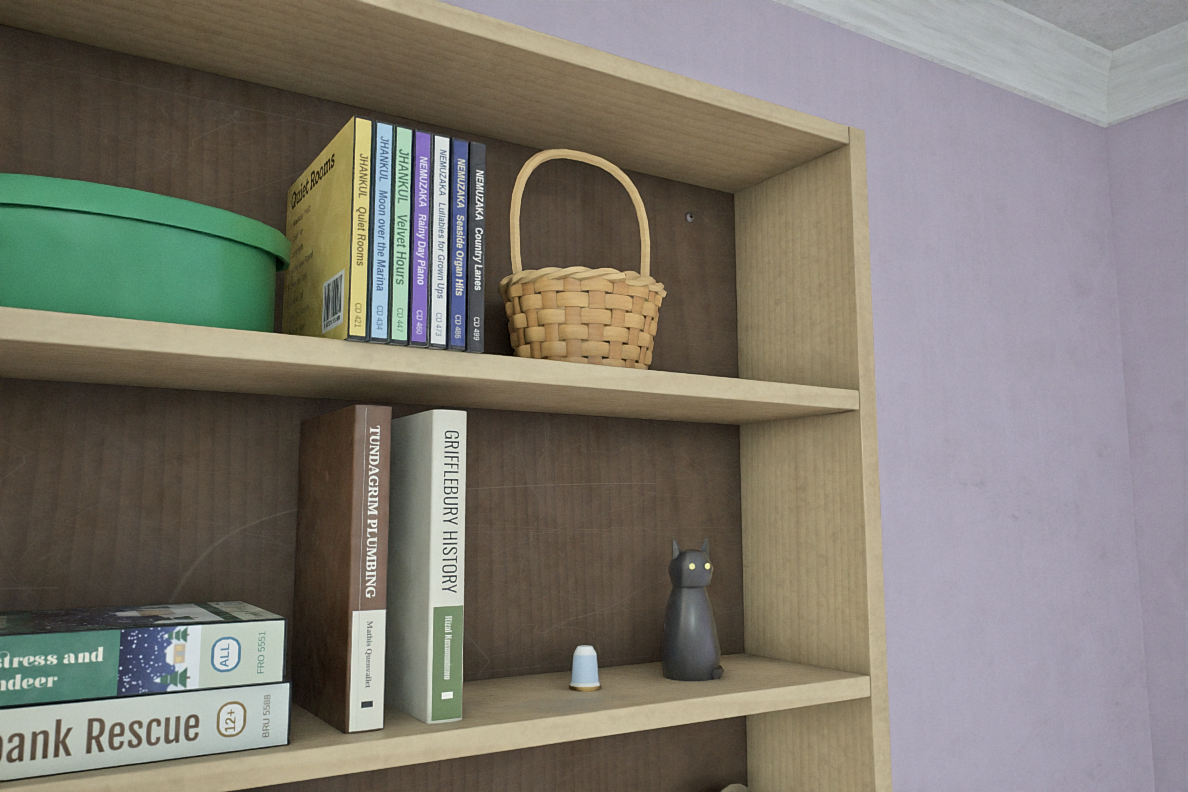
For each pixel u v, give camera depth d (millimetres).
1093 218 1185
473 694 619
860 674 694
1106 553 1119
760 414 744
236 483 602
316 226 571
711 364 821
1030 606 1031
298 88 643
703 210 836
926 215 1010
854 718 699
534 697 608
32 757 422
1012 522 1030
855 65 975
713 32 874
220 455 598
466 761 663
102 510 560
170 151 603
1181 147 1142
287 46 586
